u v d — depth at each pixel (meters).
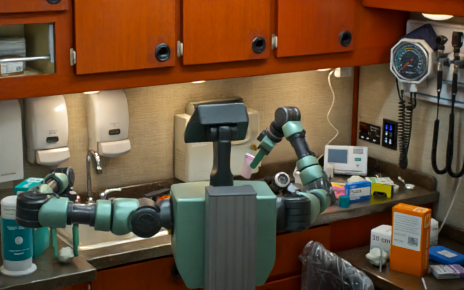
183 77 3.251
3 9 2.859
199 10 3.209
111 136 3.393
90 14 3.007
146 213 2.601
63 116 3.289
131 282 3.048
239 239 2.458
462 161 3.557
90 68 3.043
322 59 3.546
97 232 3.372
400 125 3.640
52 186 2.799
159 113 3.595
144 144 3.587
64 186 2.858
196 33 3.221
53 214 2.589
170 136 3.639
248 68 3.382
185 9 3.181
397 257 3.291
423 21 3.627
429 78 3.569
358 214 3.484
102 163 3.511
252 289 2.493
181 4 3.183
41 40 3.102
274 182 3.454
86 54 3.027
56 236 2.889
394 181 3.832
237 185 2.667
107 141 3.488
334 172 3.925
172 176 3.679
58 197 2.619
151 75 3.186
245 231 2.455
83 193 3.474
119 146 3.402
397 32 3.711
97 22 3.025
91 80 3.076
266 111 3.850
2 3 2.854
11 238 2.778
